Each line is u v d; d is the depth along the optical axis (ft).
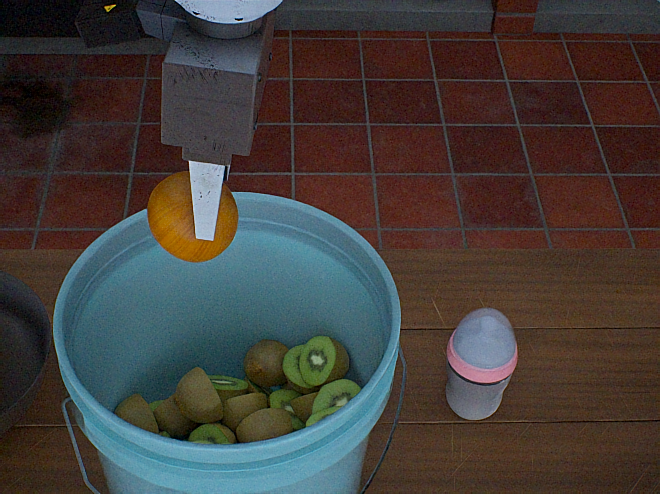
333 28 10.279
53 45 9.795
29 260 4.543
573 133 9.282
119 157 8.845
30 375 3.995
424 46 10.157
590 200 8.662
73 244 8.102
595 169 8.944
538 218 8.487
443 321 4.376
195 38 2.314
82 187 8.566
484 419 4.030
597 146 9.165
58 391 4.055
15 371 4.055
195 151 2.396
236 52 2.294
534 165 8.953
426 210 8.509
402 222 8.399
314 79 9.725
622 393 4.140
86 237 8.160
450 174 8.840
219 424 3.578
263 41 2.342
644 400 4.119
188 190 2.695
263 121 9.252
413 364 4.209
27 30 9.589
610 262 4.654
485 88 9.709
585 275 4.592
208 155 2.421
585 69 9.980
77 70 9.696
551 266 4.624
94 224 8.265
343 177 8.760
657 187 8.807
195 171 2.486
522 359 4.246
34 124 9.109
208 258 2.766
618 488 3.831
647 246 8.300
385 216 8.442
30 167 8.718
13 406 3.639
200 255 2.735
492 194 8.673
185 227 2.678
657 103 9.647
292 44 10.105
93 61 9.804
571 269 4.615
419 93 9.619
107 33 2.354
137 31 2.345
